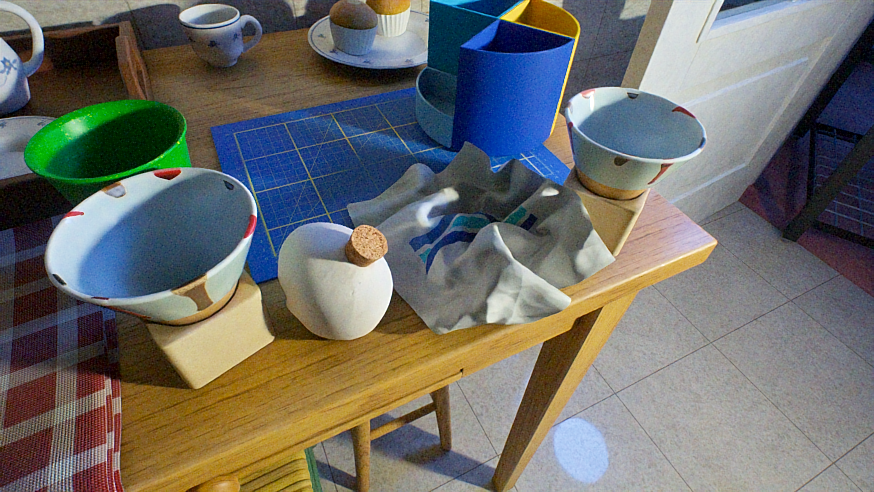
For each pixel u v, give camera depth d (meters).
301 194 0.395
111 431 0.248
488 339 0.307
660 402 1.073
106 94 0.483
